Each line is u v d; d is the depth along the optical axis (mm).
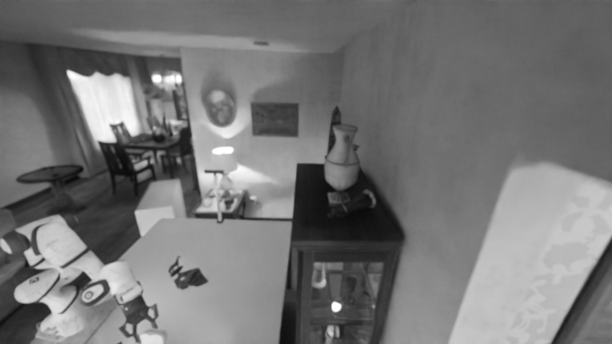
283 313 2368
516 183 394
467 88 487
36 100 4214
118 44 2995
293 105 3117
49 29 1915
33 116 4173
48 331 1298
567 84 308
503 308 499
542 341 772
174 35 1788
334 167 805
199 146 3305
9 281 2135
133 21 1283
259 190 3578
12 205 3915
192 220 2325
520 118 369
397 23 864
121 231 3436
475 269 459
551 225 427
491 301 491
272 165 3442
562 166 310
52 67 4219
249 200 3634
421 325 651
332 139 1048
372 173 1138
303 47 2359
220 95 3052
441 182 571
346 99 1869
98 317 1412
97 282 1012
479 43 458
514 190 399
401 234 793
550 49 330
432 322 598
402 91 809
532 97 351
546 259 652
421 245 659
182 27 1394
